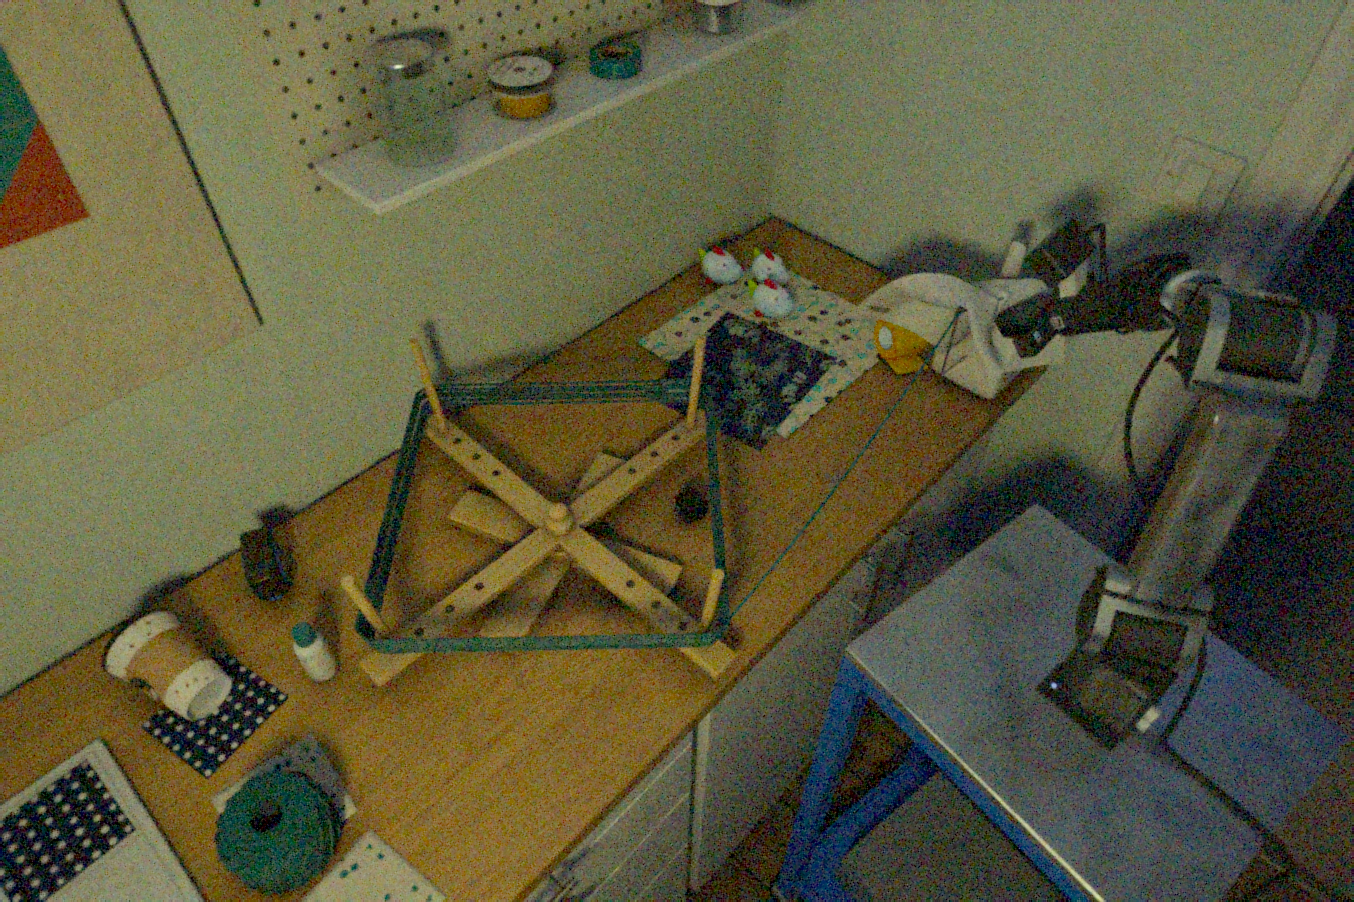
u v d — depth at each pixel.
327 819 0.798
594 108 0.978
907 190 1.376
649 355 1.315
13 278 0.744
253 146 0.851
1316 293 2.926
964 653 0.942
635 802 1.034
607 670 0.958
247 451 1.030
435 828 0.842
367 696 0.934
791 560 1.061
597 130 1.181
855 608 1.272
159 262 0.827
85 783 0.860
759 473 1.156
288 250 0.936
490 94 0.995
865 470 1.161
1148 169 1.108
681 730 0.915
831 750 1.097
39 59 0.680
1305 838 1.717
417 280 1.086
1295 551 2.194
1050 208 1.227
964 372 1.247
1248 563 2.168
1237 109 1.005
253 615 1.001
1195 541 0.738
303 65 0.827
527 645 0.879
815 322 1.367
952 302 1.114
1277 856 1.690
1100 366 1.306
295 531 1.084
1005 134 1.214
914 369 1.295
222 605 1.010
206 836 0.835
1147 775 0.852
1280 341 0.675
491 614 0.984
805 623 1.177
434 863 0.820
